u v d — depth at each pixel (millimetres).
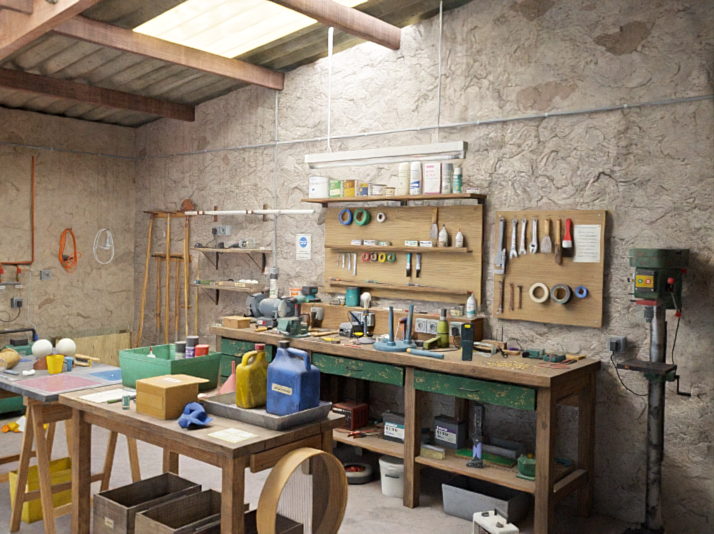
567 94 3962
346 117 5017
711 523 3515
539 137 4078
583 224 3872
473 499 3711
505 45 4200
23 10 3715
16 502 3478
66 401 3068
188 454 2609
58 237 6181
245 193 5746
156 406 2727
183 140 6273
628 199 3763
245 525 2931
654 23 3663
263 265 5589
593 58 3866
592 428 3814
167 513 3022
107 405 2921
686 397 3575
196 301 6028
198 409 2683
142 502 3311
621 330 3782
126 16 4334
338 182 4869
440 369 3699
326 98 5142
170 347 3525
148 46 4470
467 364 3597
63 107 6000
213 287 5657
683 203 3578
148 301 6637
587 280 3862
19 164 5901
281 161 5458
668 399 3639
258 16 4411
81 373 3703
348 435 4251
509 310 4149
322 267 5197
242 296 5783
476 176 4350
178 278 6214
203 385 3223
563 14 3984
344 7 4242
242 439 2453
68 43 4570
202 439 2460
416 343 4171
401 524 3682
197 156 6128
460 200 4428
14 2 3677
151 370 3148
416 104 4629
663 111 3639
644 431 3718
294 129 5367
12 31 3910
